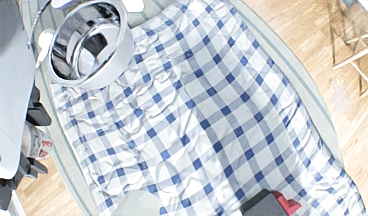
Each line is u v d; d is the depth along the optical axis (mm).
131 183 229
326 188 209
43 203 1068
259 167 224
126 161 235
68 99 258
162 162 233
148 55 262
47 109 260
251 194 217
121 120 246
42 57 263
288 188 215
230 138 233
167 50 261
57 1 238
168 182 227
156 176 230
